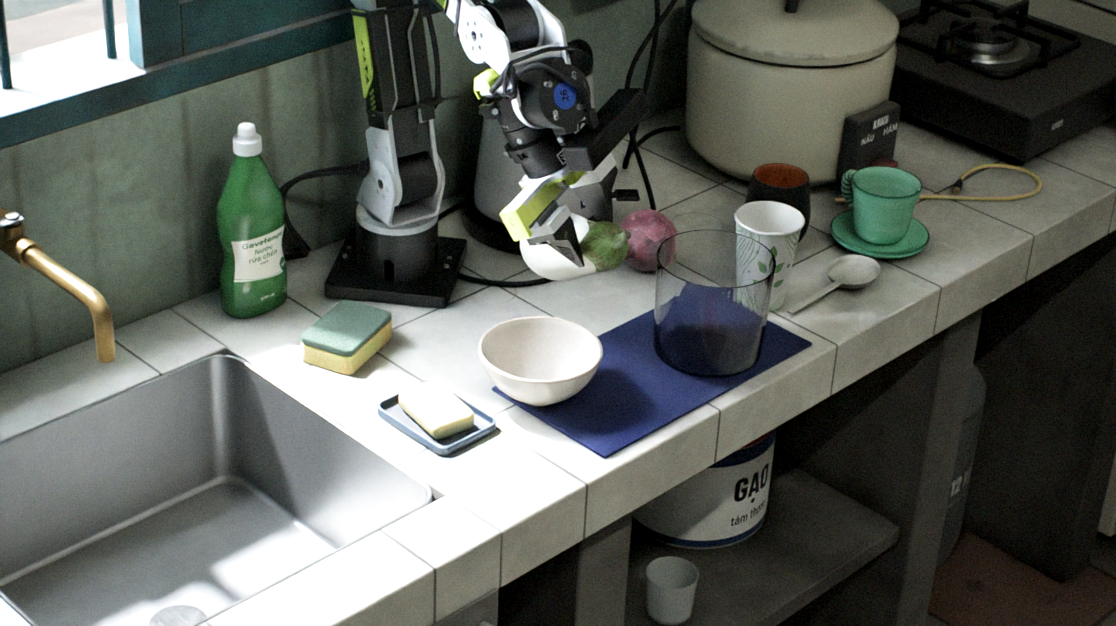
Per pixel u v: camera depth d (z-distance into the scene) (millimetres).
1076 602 3002
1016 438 3008
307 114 2155
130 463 2009
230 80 2054
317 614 1673
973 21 2636
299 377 2003
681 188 2428
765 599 2409
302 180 2191
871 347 2171
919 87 2578
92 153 1960
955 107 2545
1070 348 2873
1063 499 2981
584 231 1931
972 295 2305
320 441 1965
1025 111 2481
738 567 2463
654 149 2524
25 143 1895
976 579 3041
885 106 2389
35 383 1969
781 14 2343
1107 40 2785
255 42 2056
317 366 2023
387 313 2063
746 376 2039
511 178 2224
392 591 1706
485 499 1832
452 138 2346
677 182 2443
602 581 2029
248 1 2029
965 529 3155
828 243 2318
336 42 2141
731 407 2000
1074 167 2538
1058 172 2522
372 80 2057
